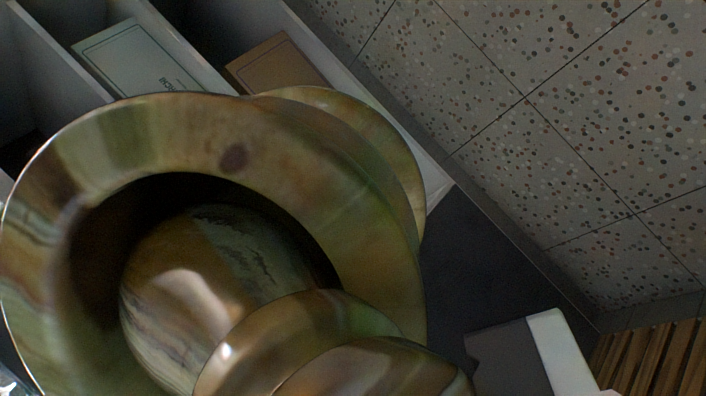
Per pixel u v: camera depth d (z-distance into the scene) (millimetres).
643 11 1003
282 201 90
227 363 71
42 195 98
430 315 1236
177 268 98
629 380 1249
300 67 1446
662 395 1136
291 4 1487
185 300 93
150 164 93
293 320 73
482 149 1452
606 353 1412
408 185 161
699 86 1026
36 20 1215
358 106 158
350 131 121
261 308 77
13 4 1120
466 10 1222
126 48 1263
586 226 1403
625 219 1315
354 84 1425
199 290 93
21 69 1308
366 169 109
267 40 1421
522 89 1262
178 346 90
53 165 96
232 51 1667
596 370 1375
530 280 1408
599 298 1538
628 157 1207
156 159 92
